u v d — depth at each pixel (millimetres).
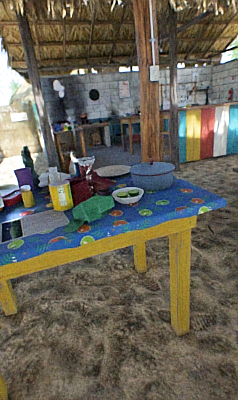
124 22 5921
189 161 4383
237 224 2083
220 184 3087
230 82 7484
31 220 822
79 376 1023
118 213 804
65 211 868
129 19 5948
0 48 5816
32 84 2830
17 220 834
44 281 1638
